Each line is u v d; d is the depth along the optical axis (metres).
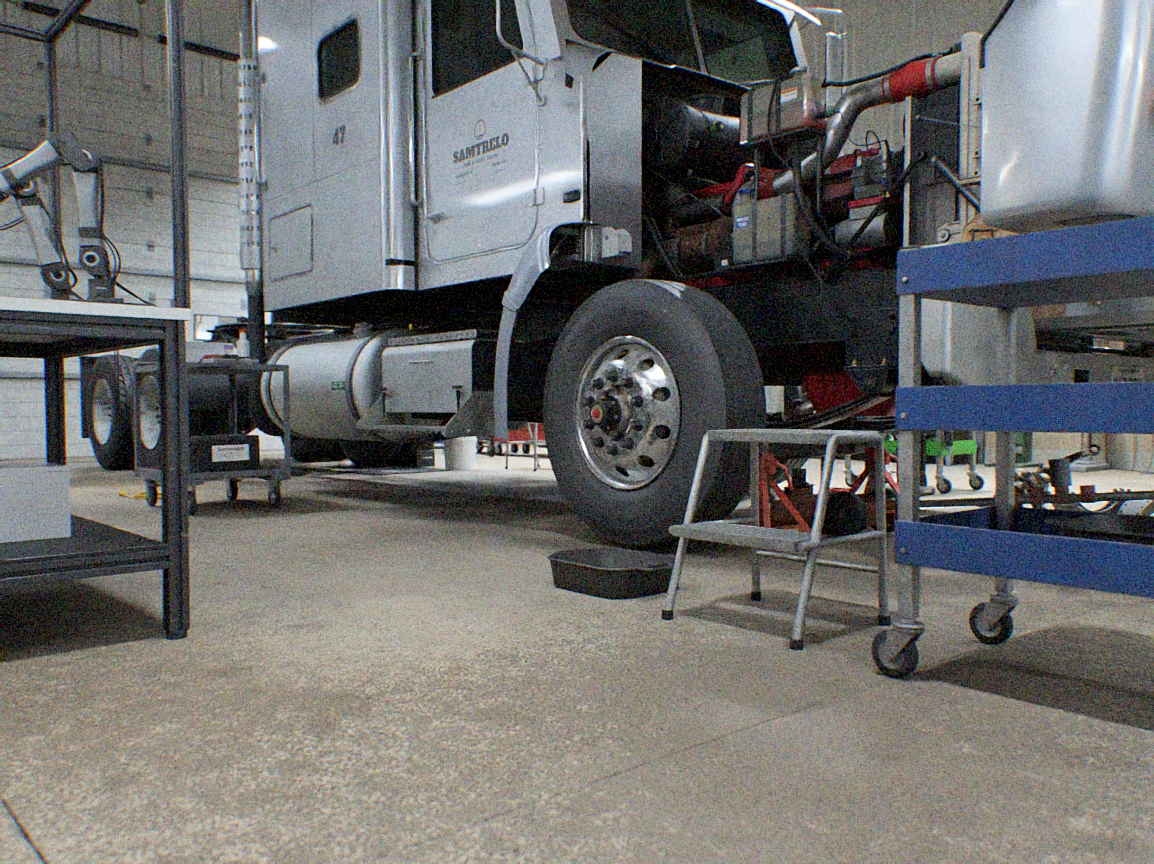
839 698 1.853
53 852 1.237
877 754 1.559
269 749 1.592
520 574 3.216
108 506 5.497
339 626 2.471
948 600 2.778
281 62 5.891
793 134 3.613
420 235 5.042
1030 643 2.282
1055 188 2.384
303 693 1.898
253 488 6.652
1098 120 2.320
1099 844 1.249
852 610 2.642
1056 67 2.376
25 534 2.402
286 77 5.844
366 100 5.114
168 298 11.498
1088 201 2.345
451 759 1.540
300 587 3.006
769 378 4.321
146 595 2.897
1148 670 2.057
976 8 9.199
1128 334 3.376
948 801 1.378
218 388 7.523
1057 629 2.424
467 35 7.094
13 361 10.465
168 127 11.464
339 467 8.896
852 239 3.607
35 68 10.556
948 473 7.863
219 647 2.266
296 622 2.520
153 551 2.305
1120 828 1.296
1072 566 1.710
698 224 4.611
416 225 5.055
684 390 3.459
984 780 1.455
